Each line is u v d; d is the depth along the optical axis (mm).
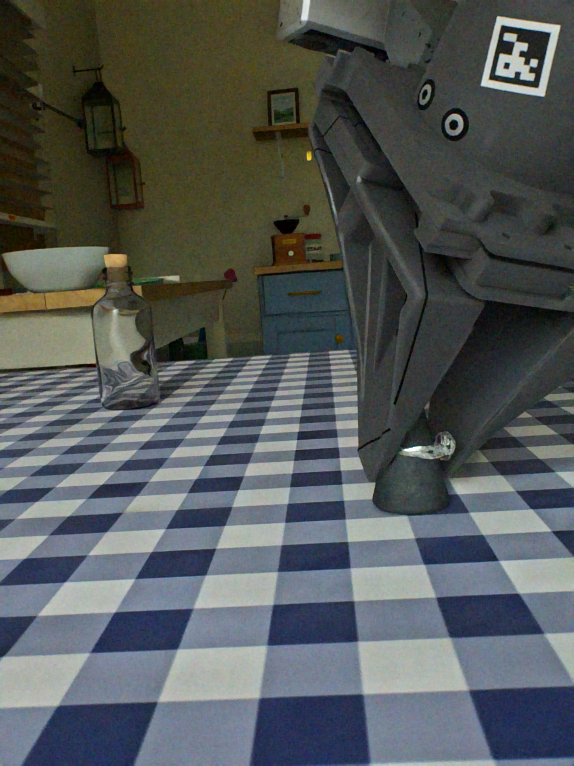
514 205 186
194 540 224
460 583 180
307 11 239
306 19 239
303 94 3084
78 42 2812
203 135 3129
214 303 2090
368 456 237
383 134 201
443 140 193
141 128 3138
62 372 731
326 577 189
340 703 134
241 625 167
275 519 238
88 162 2836
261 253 3191
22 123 1998
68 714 137
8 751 127
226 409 449
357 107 217
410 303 183
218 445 352
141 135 3142
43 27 2083
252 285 3213
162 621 172
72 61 2723
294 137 3098
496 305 231
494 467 278
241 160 3137
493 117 184
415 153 186
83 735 130
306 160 3123
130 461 333
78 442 384
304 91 3082
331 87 226
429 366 201
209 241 3194
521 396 222
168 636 164
